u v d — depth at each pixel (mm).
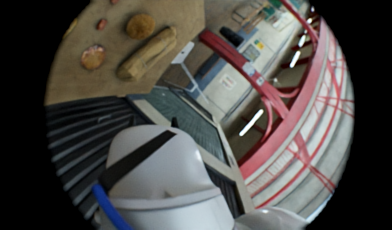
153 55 373
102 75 260
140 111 1011
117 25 170
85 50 128
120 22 170
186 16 387
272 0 1690
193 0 300
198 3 340
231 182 1092
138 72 364
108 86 327
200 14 446
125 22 185
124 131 59
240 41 2134
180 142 66
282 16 4120
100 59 201
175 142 63
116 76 338
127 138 53
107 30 153
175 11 306
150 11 221
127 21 188
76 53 104
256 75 2247
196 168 57
